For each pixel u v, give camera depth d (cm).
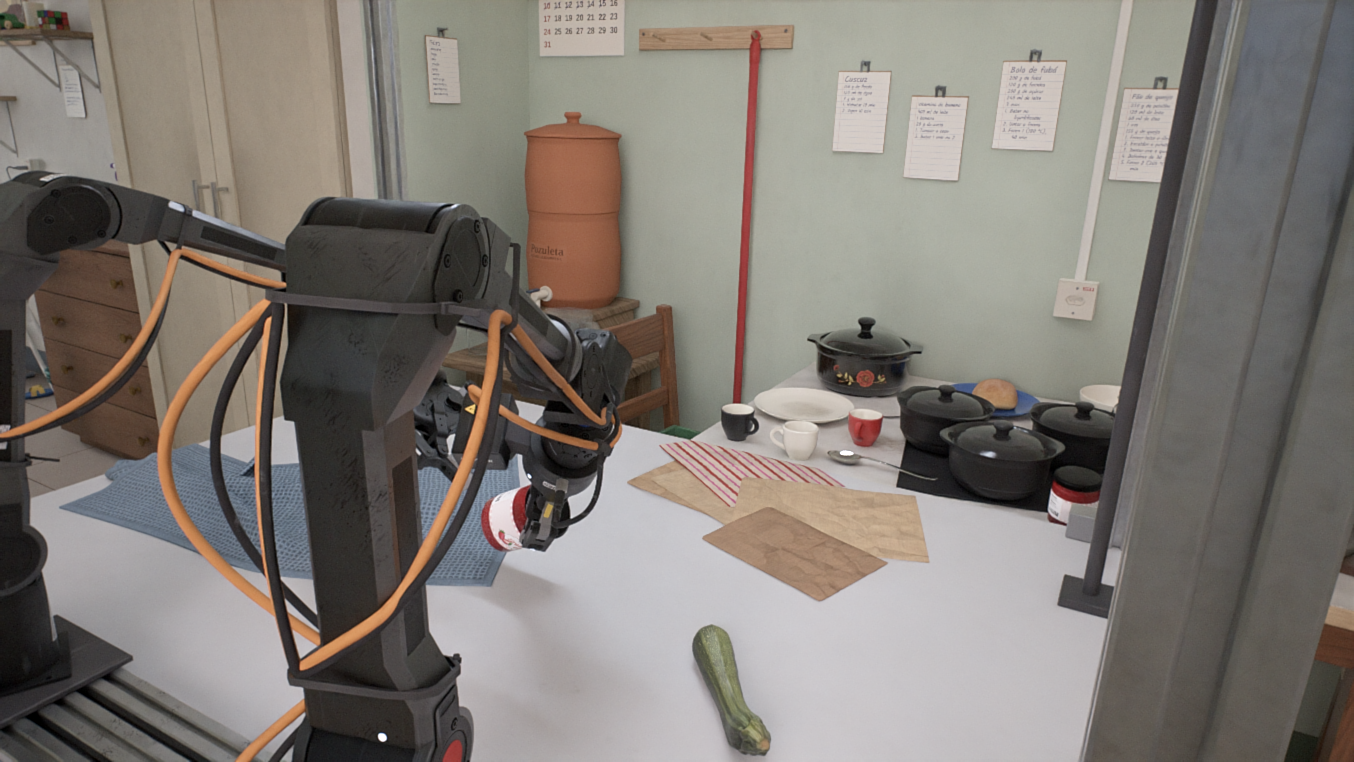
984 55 176.3
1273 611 19.2
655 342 205.0
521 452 80.1
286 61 210.0
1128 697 21.2
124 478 118.3
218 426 45.2
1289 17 16.5
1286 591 18.9
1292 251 18.1
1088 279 176.9
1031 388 188.1
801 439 145.1
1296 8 16.4
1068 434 139.0
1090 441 138.0
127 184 256.7
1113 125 167.9
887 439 158.6
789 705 78.4
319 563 44.0
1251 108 17.1
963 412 146.7
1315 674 173.9
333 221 43.4
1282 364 18.7
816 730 75.3
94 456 330.2
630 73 218.6
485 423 46.7
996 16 173.4
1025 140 175.7
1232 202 17.6
